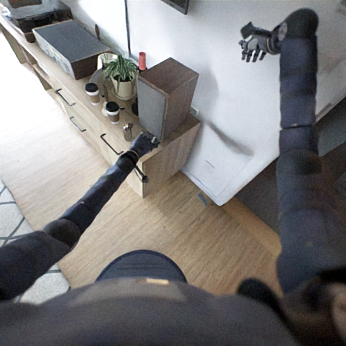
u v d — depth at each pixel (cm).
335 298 18.7
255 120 84.0
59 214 129.6
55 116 171.7
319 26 52.5
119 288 21.6
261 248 137.8
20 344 11.1
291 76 39.5
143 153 76.3
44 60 114.4
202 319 15.3
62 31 112.3
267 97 74.2
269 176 172.2
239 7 63.5
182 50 90.0
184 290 25.5
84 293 22.1
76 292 25.1
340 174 186.0
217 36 74.3
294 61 38.5
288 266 25.4
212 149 117.2
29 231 120.7
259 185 165.6
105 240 125.6
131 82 95.0
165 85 73.1
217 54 78.7
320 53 55.2
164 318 13.8
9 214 124.1
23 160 145.7
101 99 104.7
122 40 117.8
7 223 121.3
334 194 172.4
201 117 107.6
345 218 161.1
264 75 70.3
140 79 74.3
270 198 160.5
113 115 90.6
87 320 13.2
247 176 106.6
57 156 151.7
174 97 75.5
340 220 28.9
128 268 96.4
